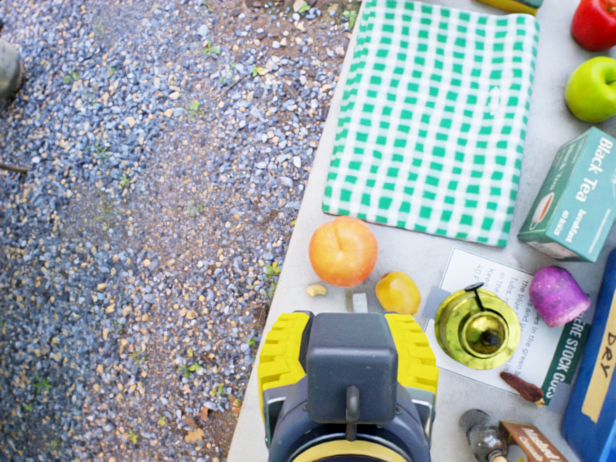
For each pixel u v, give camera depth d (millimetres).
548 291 359
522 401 398
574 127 404
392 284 390
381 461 79
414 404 111
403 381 125
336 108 451
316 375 82
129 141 1325
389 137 433
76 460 1306
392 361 80
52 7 1454
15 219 1409
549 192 372
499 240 400
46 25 1449
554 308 355
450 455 407
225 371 1223
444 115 424
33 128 1416
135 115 1334
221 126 1277
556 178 370
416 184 425
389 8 439
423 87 429
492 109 410
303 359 146
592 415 328
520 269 407
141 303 1285
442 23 427
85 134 1371
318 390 83
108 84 1363
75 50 1409
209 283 1255
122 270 1311
